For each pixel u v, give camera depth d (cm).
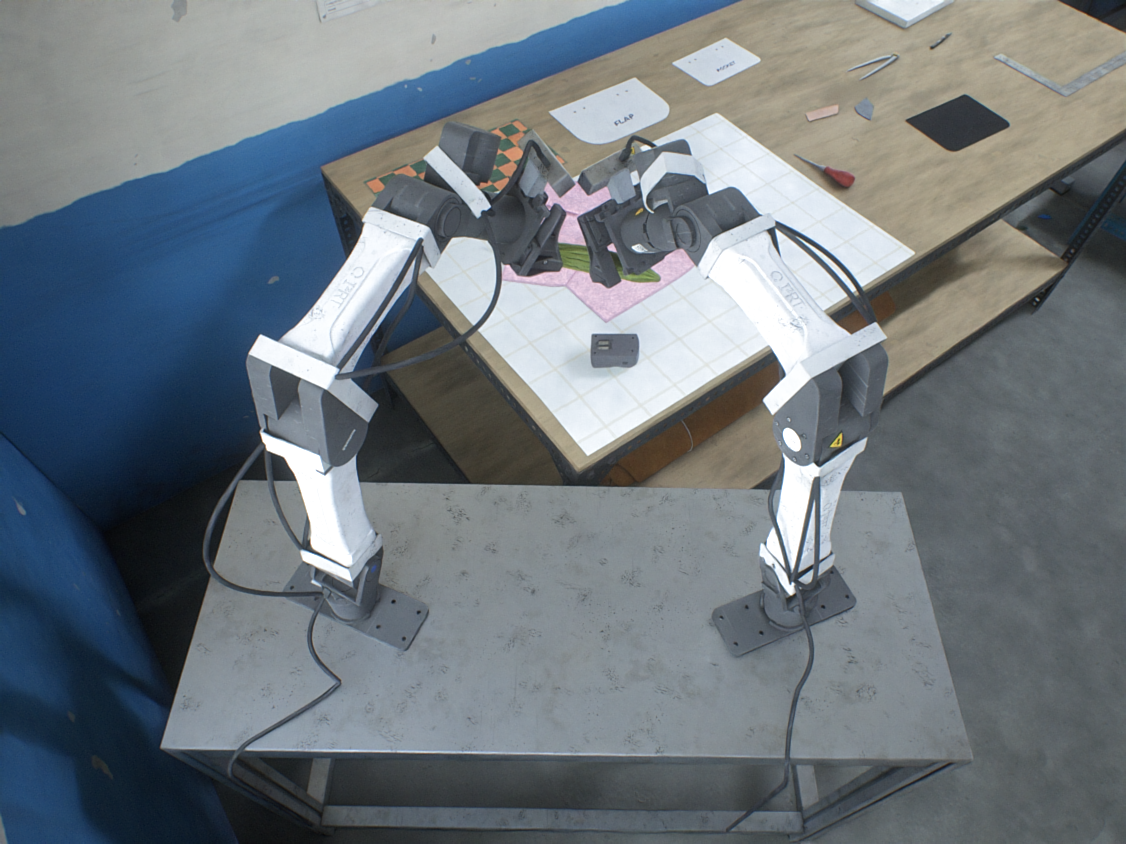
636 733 100.2
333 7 145.8
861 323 211.8
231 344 185.7
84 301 155.9
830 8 202.5
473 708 101.6
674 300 141.5
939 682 104.7
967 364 241.0
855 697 103.3
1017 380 237.7
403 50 160.9
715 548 115.4
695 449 197.1
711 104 176.9
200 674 103.4
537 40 179.6
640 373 131.6
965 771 173.3
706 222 82.6
